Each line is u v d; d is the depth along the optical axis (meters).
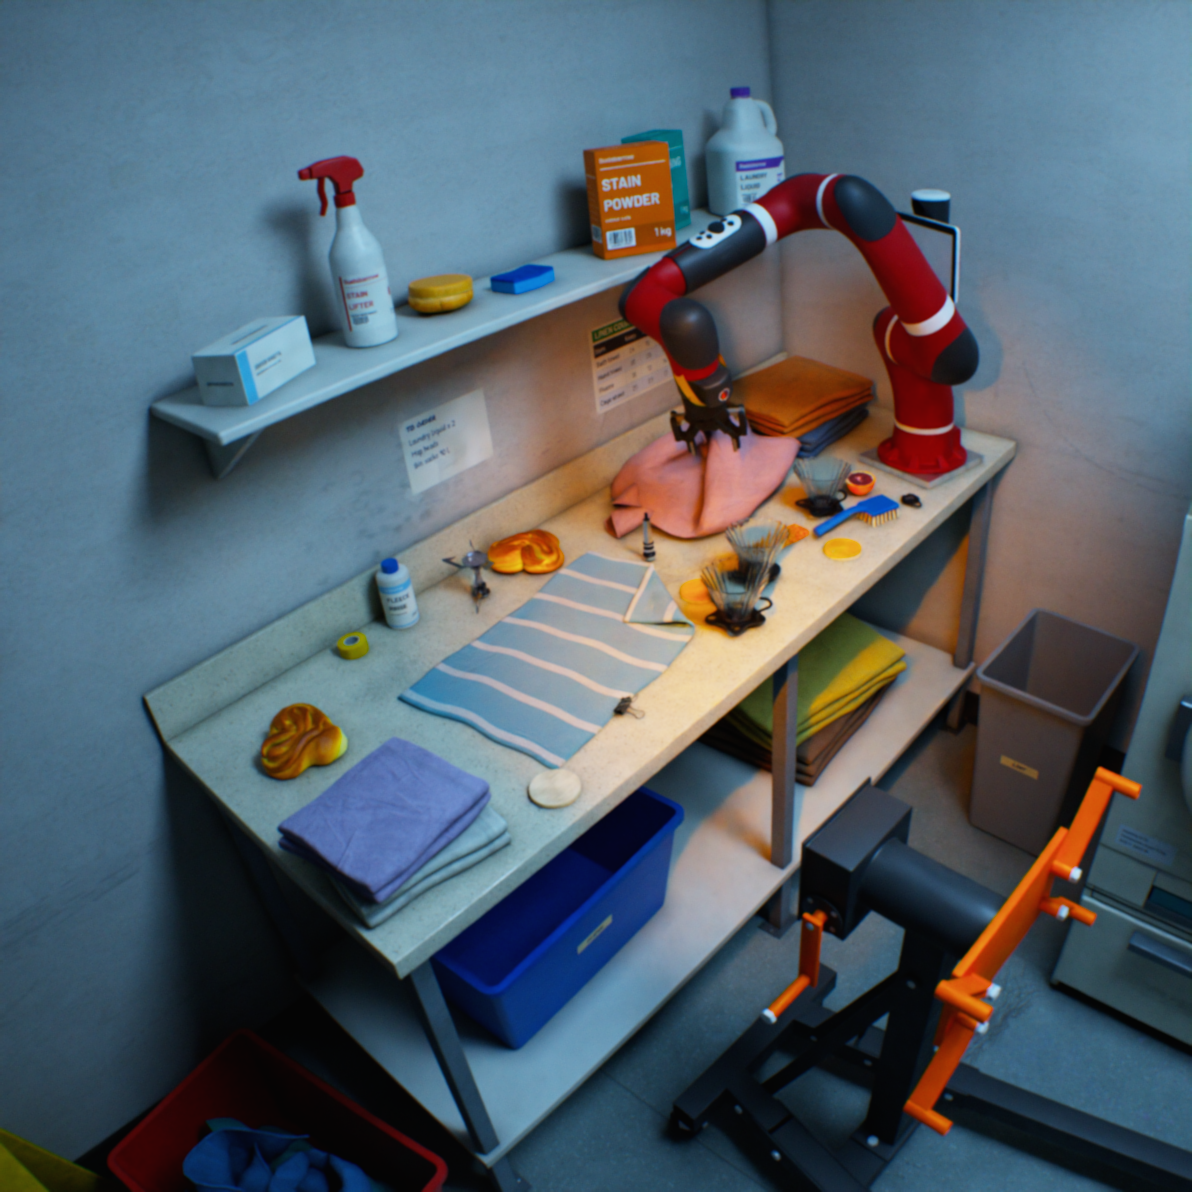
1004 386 2.206
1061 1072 1.771
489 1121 1.552
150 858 1.666
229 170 1.385
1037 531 2.319
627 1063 1.955
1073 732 2.014
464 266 1.778
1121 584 2.206
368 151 1.549
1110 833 1.661
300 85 1.415
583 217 1.951
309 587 1.757
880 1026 1.949
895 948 2.118
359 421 1.723
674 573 1.896
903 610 2.750
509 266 1.855
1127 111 1.687
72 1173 1.525
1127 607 2.220
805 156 2.284
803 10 2.077
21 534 1.330
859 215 1.601
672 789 2.347
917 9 1.888
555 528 2.102
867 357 2.448
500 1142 1.607
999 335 2.153
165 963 1.753
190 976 1.808
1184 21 1.514
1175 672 1.433
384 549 1.858
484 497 2.005
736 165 1.977
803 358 2.469
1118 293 1.895
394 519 1.853
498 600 1.882
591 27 1.791
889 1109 1.527
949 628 2.658
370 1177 1.763
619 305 1.656
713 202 2.088
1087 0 1.625
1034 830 2.239
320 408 1.655
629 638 1.720
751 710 2.264
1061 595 2.347
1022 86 1.819
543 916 2.054
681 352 1.581
